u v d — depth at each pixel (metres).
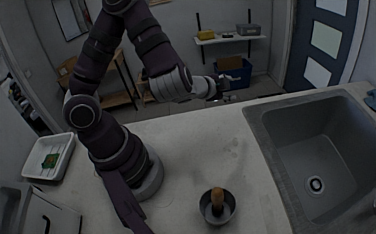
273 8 1.586
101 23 0.176
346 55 0.819
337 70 0.969
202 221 0.307
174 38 1.822
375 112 0.395
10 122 0.414
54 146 0.542
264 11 1.638
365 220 0.179
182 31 1.772
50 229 0.202
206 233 0.285
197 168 0.408
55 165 0.458
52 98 1.717
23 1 0.926
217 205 0.237
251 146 0.429
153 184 0.353
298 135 0.640
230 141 0.454
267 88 2.049
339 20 0.756
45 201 0.223
